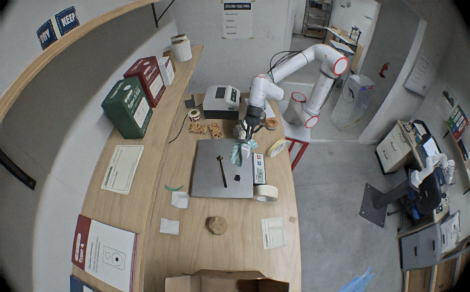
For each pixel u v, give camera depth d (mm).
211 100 998
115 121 389
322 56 708
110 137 464
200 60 1219
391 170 1580
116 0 342
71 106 294
